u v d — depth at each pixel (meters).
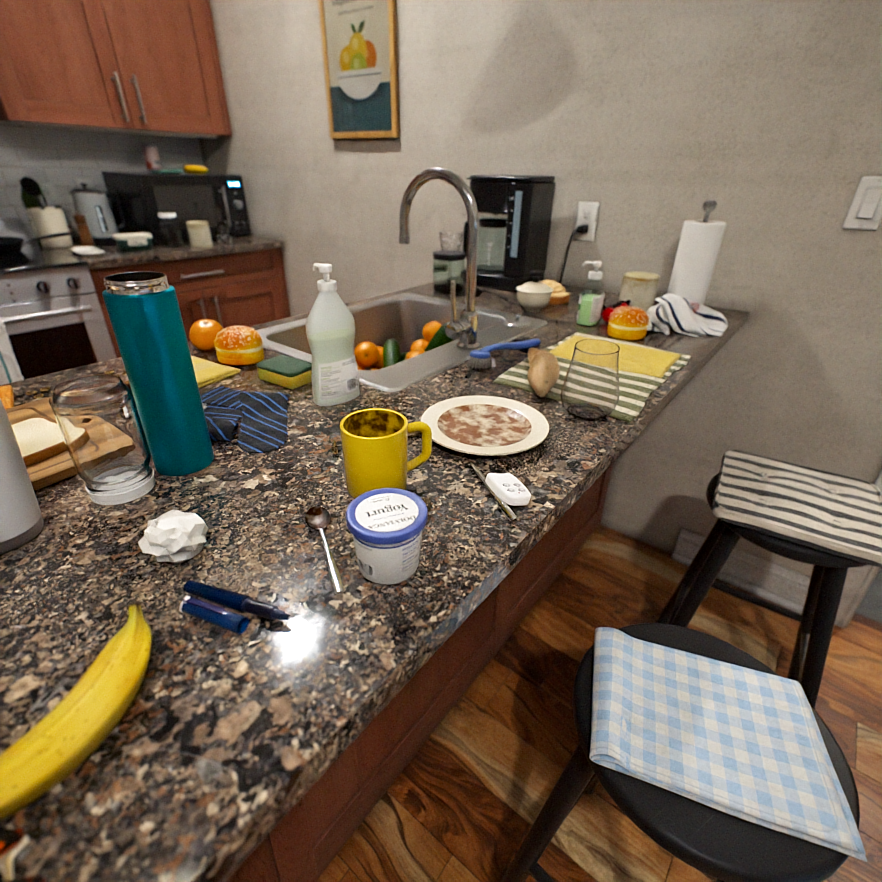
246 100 2.429
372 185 2.146
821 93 1.226
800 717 0.676
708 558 1.145
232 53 2.373
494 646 1.476
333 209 2.337
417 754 1.253
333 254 2.446
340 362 0.850
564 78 1.548
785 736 0.654
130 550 0.546
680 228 1.500
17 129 2.207
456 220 1.955
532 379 0.912
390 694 0.428
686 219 1.482
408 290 1.664
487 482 0.646
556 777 1.213
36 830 0.324
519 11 1.560
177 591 0.495
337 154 2.203
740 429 1.599
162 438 0.642
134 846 0.316
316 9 2.005
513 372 1.016
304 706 0.393
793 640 1.576
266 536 0.568
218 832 0.322
